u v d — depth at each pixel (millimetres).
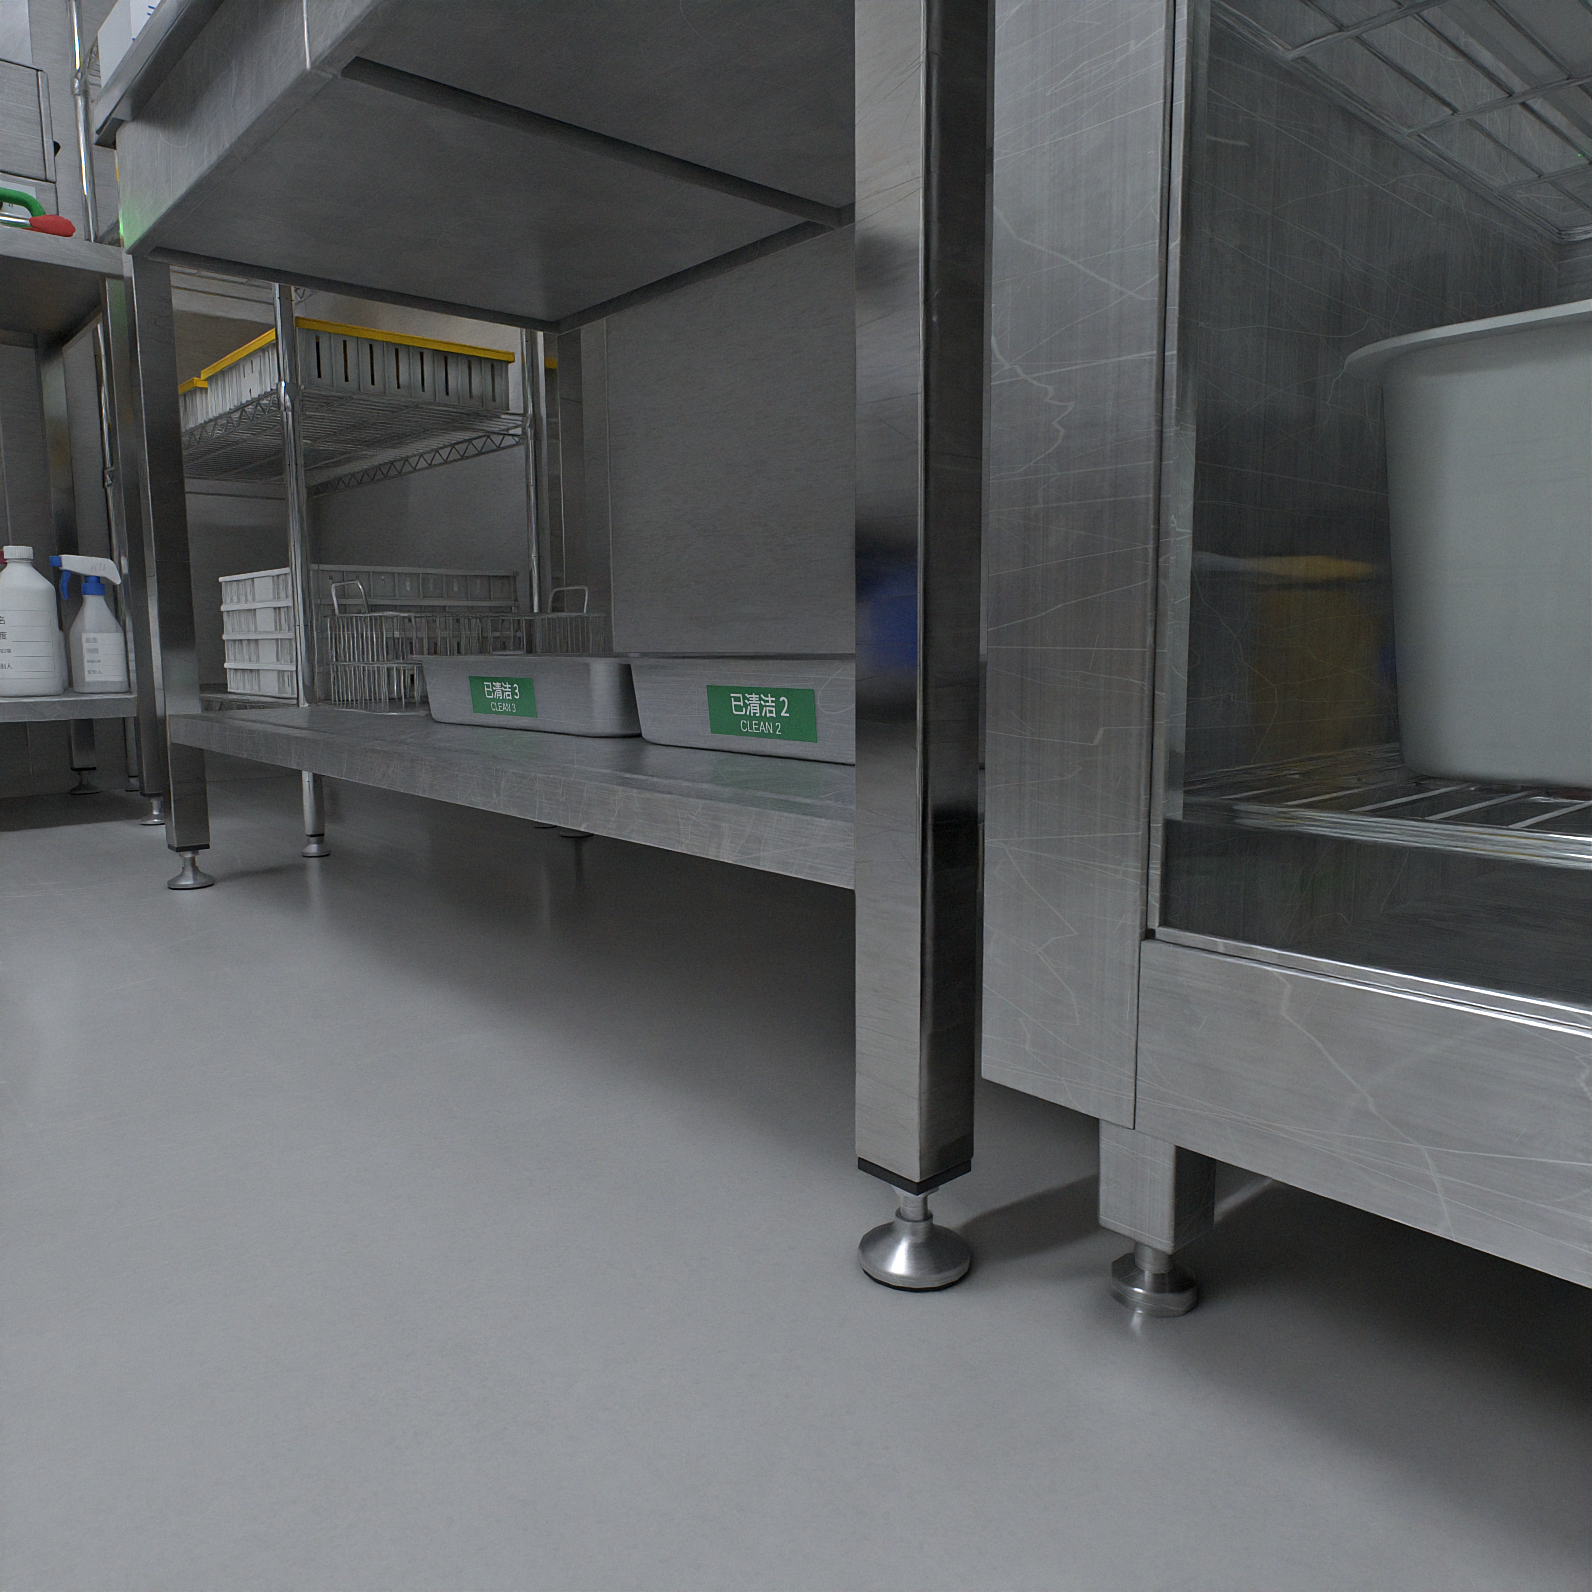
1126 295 397
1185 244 387
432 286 1408
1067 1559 361
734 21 809
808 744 760
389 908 1252
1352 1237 553
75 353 2222
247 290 2407
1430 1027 345
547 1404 437
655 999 927
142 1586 354
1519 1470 398
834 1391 443
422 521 2136
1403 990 353
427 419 1725
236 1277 526
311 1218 579
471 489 1986
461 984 972
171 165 1106
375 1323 489
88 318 2033
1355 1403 433
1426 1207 350
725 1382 449
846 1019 875
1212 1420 425
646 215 1178
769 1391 443
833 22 812
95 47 2199
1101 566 413
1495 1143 334
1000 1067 468
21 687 1796
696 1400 438
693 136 994
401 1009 907
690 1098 727
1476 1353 463
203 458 2033
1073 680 426
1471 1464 401
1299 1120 377
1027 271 425
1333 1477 396
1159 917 414
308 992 953
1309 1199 590
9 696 1800
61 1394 445
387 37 827
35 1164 642
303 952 1077
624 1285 517
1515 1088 329
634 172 1069
